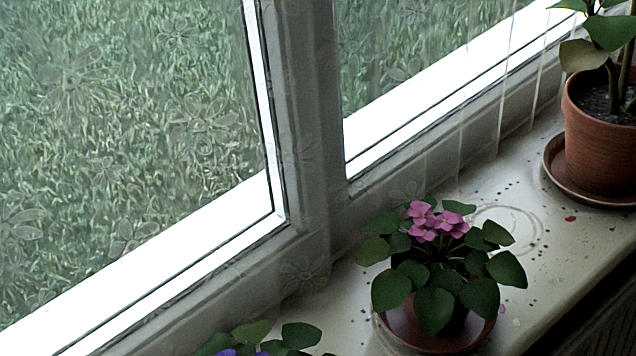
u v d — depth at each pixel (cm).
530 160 90.0
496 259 66.0
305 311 75.6
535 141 92.6
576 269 76.5
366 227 71.7
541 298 74.1
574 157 82.6
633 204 80.2
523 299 74.2
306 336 61.9
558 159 89.0
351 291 77.0
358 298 76.3
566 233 80.4
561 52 72.0
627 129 74.7
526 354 101.3
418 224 64.5
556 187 86.0
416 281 65.0
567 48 72.2
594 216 81.9
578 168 82.9
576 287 74.9
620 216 81.6
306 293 77.4
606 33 65.4
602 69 83.7
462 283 68.6
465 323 72.2
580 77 83.3
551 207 83.6
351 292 76.9
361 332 73.0
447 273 65.2
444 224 64.4
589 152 79.8
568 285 75.1
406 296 63.5
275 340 62.1
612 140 76.2
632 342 112.7
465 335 71.1
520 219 82.6
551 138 89.7
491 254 79.0
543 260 77.8
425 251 68.3
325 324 74.1
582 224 81.2
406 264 66.2
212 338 63.3
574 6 72.3
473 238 68.1
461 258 66.4
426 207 65.9
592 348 98.6
